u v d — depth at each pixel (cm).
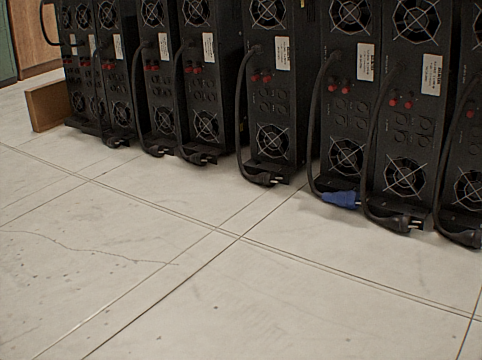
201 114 123.3
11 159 133.1
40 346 61.3
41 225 94.7
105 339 63.1
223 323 65.7
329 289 71.1
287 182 105.3
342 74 89.1
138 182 111.8
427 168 82.9
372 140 83.1
